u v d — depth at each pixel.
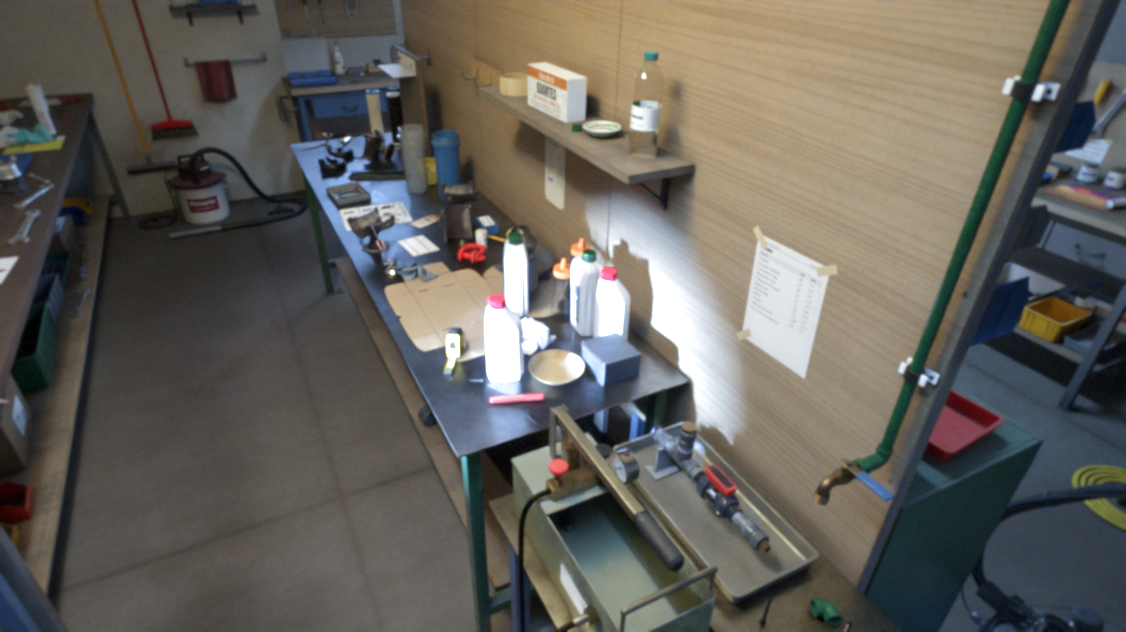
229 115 4.627
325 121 4.933
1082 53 0.805
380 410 2.901
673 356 1.774
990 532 1.586
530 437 2.406
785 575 1.342
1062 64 0.821
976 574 1.818
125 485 2.518
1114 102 2.900
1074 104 0.852
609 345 1.713
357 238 2.419
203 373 3.116
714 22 1.340
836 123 1.134
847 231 1.166
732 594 1.284
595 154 1.546
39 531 2.068
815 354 1.305
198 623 2.042
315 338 3.375
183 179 4.413
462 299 2.047
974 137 0.935
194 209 4.473
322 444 2.715
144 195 4.632
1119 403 3.001
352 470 2.593
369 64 4.757
